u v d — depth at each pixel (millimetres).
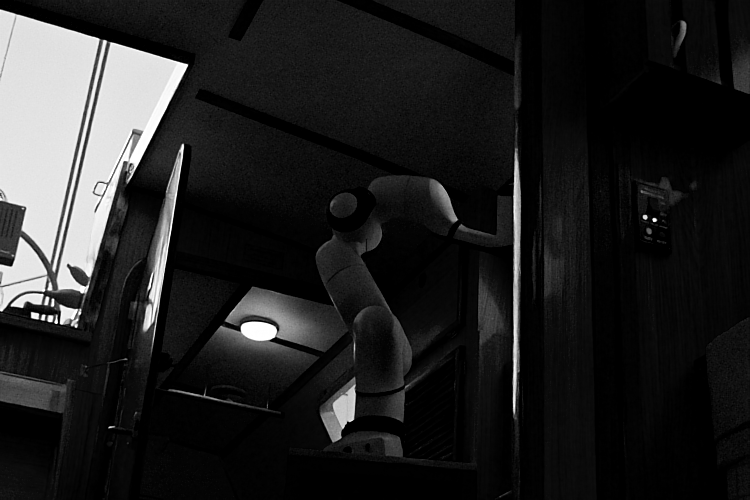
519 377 1861
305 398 4660
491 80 2977
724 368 1898
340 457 2450
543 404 1848
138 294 3837
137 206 3645
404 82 3045
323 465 2441
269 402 4913
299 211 3650
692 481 1908
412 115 3153
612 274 2009
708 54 2096
